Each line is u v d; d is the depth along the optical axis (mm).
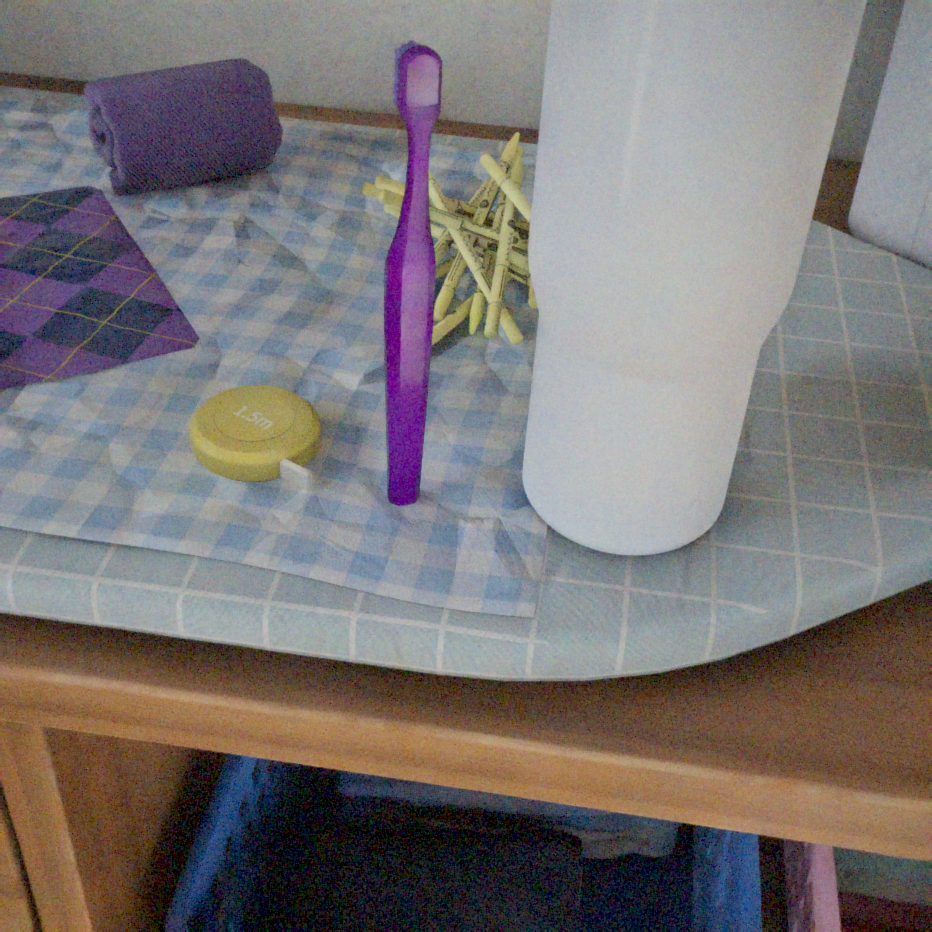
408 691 443
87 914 563
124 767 585
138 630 443
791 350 567
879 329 584
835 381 549
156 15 818
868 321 589
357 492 475
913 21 645
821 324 585
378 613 427
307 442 478
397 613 427
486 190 600
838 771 424
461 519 465
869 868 753
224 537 452
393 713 435
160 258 605
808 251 640
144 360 538
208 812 658
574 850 737
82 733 527
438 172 691
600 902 771
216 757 747
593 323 391
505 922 704
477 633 423
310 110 828
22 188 654
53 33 836
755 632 441
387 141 719
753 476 494
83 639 455
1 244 602
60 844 531
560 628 425
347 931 697
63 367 527
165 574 437
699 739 432
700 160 349
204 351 545
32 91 752
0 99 739
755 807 427
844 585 453
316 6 798
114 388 521
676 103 341
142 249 611
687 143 347
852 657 465
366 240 628
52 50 843
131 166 625
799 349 568
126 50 835
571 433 427
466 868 730
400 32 800
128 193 647
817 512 479
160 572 438
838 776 422
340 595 433
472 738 429
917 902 772
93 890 566
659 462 423
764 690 450
